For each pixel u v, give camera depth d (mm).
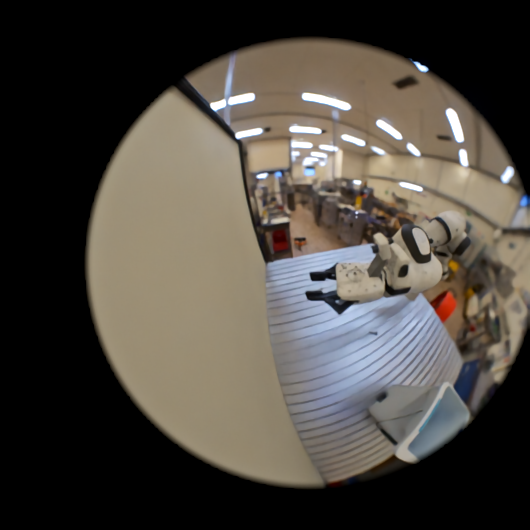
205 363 76
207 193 168
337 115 1602
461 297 1045
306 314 600
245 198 511
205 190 156
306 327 549
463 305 866
